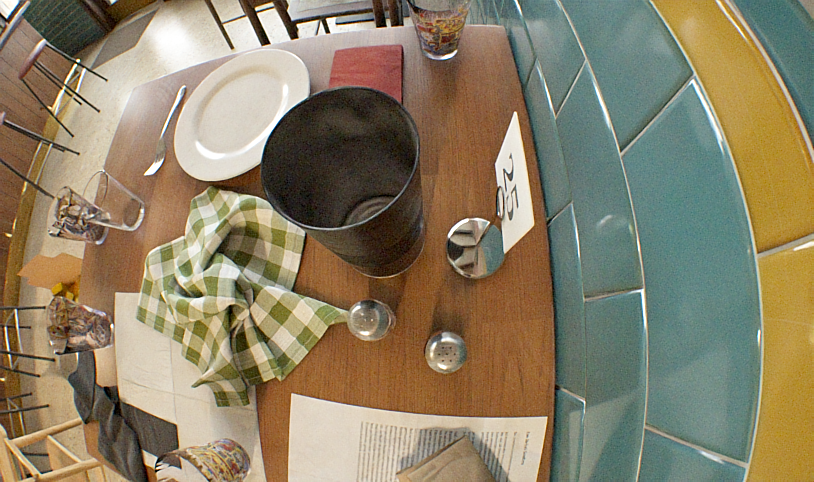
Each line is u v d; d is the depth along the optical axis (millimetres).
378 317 278
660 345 156
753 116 80
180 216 412
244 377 334
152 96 500
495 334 343
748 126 85
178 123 439
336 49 476
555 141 341
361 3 914
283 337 354
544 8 306
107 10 1797
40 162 1482
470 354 338
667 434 129
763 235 81
